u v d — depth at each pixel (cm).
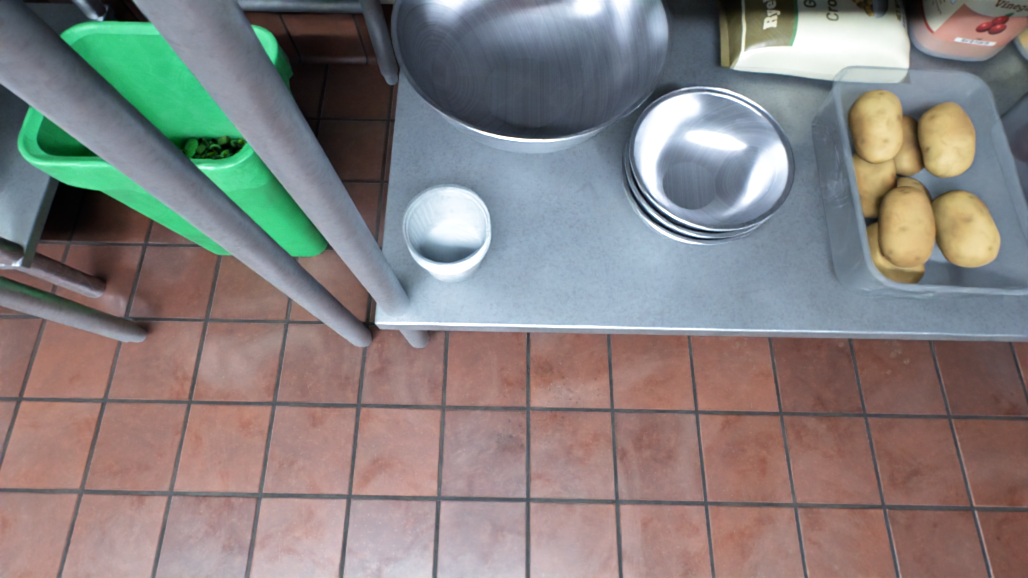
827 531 85.5
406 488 87.1
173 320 96.4
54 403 91.1
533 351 94.8
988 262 64.7
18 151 86.8
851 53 77.4
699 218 69.9
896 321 71.3
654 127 70.6
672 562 83.8
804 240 75.1
